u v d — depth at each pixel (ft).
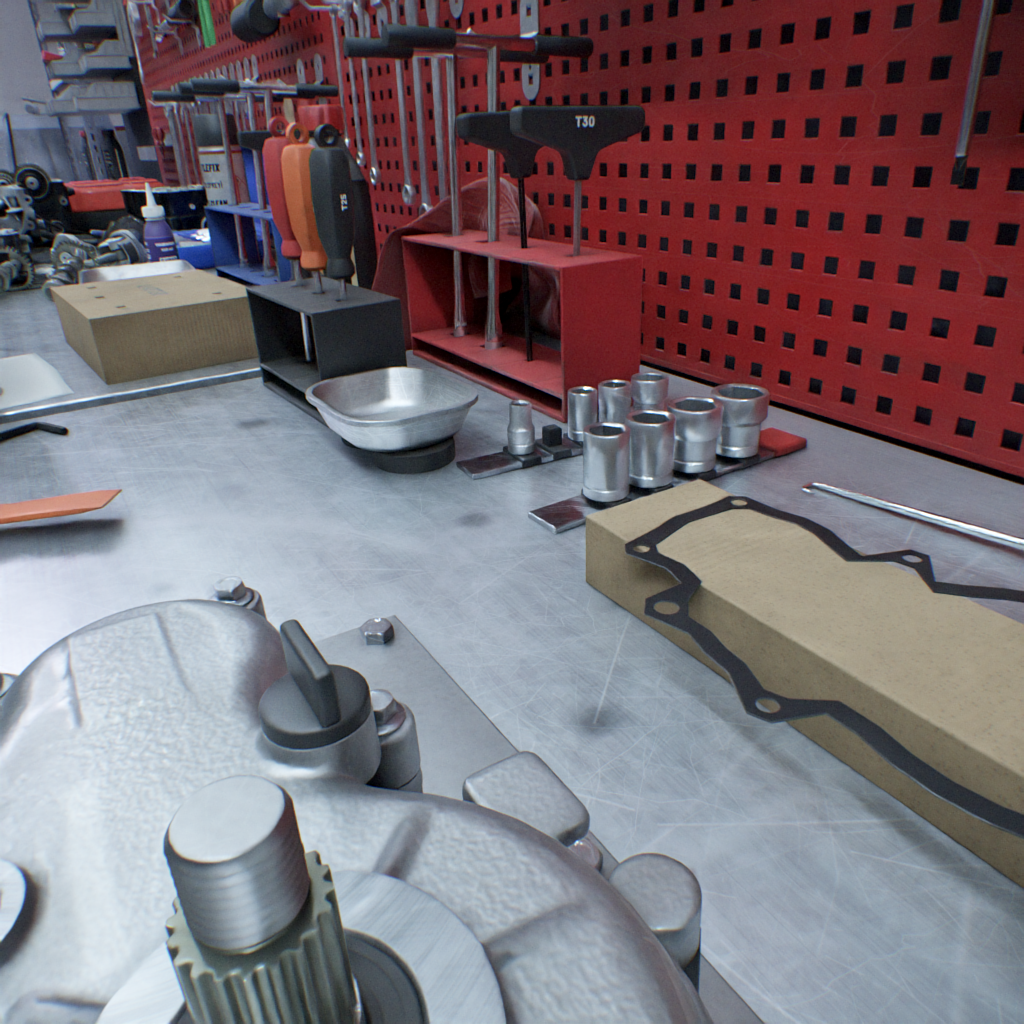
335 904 0.311
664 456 1.460
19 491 1.657
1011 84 1.340
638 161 2.148
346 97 3.669
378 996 0.365
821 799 0.819
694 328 2.131
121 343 2.362
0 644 1.142
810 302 1.795
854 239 1.662
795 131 1.715
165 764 0.535
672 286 2.161
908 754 0.710
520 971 0.392
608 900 0.431
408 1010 0.358
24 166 5.651
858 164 1.611
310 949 0.294
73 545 1.419
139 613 0.710
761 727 0.919
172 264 3.887
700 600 1.000
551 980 0.388
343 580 1.266
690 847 0.771
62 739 0.562
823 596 0.953
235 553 1.365
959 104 1.418
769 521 1.137
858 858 0.752
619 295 1.846
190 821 0.281
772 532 1.106
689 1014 0.382
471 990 0.365
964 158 1.338
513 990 0.384
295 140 1.874
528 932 0.404
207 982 0.281
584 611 1.156
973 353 1.512
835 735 0.862
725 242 1.962
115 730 0.569
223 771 0.527
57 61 8.439
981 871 0.733
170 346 2.444
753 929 0.690
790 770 0.857
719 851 0.766
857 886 0.724
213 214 4.002
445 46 1.912
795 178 1.745
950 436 1.594
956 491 1.467
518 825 0.481
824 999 0.633
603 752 0.893
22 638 1.154
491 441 1.807
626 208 2.237
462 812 0.488
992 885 0.719
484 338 2.419
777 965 0.660
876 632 0.882
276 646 0.676
